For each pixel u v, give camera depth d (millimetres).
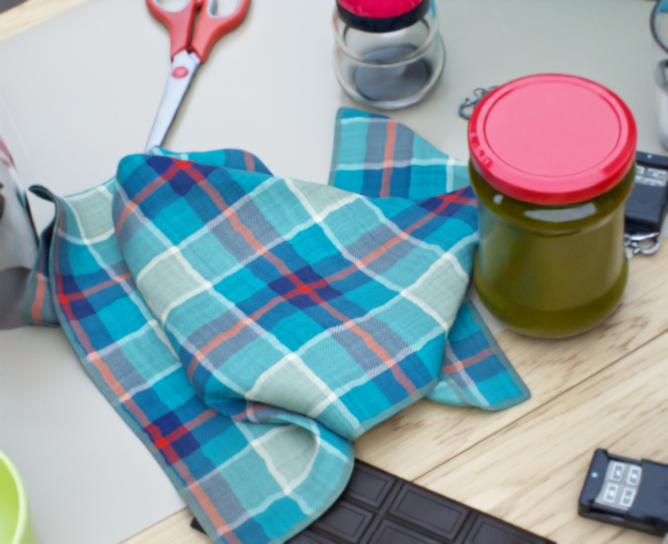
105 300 822
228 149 856
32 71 980
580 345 779
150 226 824
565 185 685
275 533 713
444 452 744
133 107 943
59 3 1028
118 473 756
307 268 809
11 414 789
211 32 968
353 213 835
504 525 704
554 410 753
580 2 964
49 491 753
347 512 719
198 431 767
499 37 949
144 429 771
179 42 964
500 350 780
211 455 755
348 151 881
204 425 769
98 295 824
